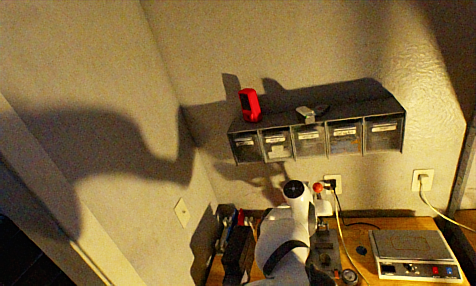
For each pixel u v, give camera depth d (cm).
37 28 54.7
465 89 83.4
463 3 71.6
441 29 76.0
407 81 85.8
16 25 50.8
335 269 100.6
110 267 65.1
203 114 109.9
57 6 59.6
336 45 84.3
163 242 89.6
